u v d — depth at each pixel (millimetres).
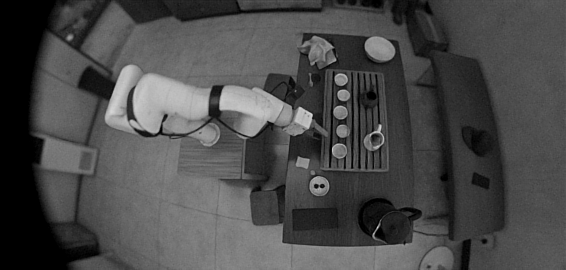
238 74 1548
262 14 1795
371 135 779
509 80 865
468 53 1261
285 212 746
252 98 411
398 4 1674
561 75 498
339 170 758
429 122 1436
